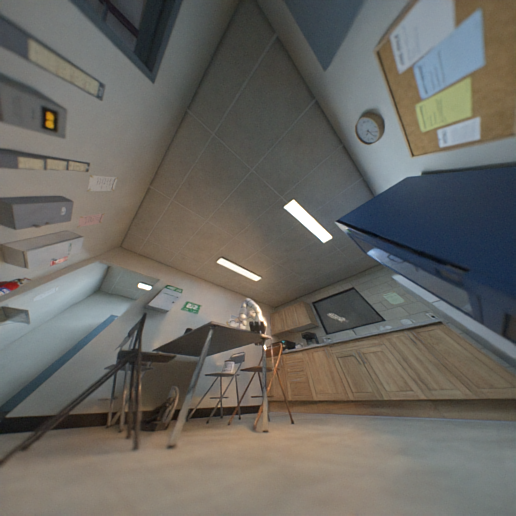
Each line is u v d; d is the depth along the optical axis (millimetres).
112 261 2383
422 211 918
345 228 1466
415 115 904
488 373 1210
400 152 1202
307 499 306
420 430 886
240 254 2843
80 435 934
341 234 2529
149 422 1102
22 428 1071
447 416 1225
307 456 529
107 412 1342
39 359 2453
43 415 1152
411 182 1181
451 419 1204
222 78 1280
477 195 758
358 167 1778
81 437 881
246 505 292
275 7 981
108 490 350
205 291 3198
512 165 785
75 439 836
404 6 621
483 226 647
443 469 417
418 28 632
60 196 1136
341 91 1135
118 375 1546
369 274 3112
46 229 1277
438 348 1479
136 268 2561
